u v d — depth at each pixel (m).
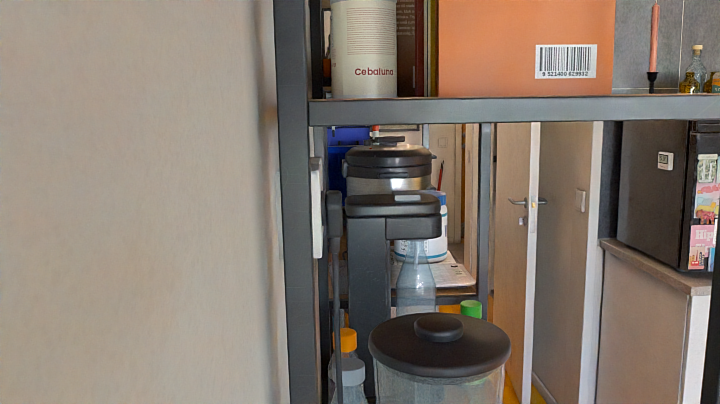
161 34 0.189
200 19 0.247
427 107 0.423
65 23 0.120
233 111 0.325
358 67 0.627
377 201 1.116
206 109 0.255
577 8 0.542
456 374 0.520
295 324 0.443
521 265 2.750
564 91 0.554
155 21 0.183
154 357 0.173
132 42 0.161
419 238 1.108
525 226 2.660
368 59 0.625
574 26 0.544
